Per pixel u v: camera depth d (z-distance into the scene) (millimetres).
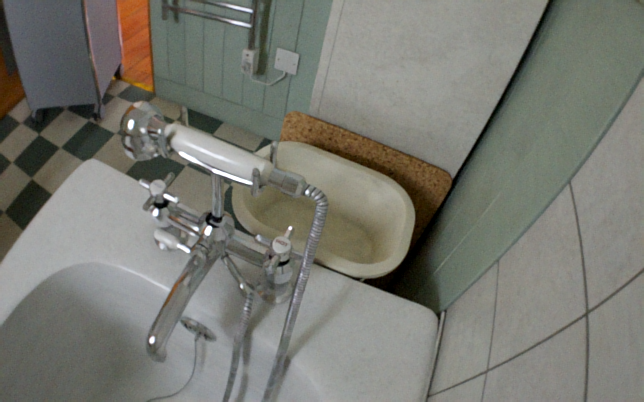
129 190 562
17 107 1351
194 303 472
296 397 502
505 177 491
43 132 1289
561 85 374
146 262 489
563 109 356
